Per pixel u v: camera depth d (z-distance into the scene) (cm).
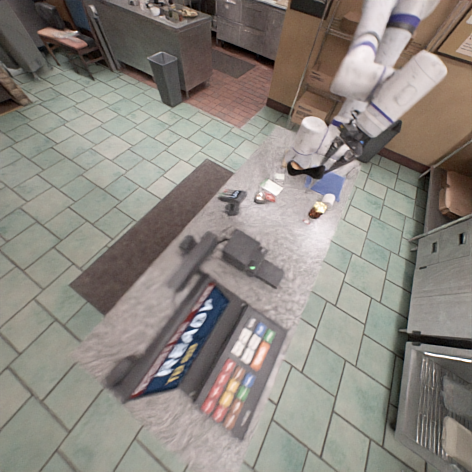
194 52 284.2
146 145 262.8
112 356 71.9
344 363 158.8
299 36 245.9
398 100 50.6
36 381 136.0
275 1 343.6
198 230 101.0
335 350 162.5
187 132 284.1
